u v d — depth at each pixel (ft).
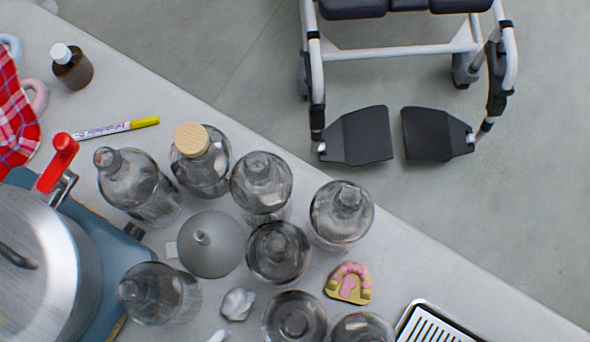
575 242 5.892
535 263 5.854
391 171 6.050
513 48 4.643
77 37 3.239
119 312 2.722
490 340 2.810
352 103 6.193
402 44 6.321
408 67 6.269
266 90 6.226
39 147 3.115
